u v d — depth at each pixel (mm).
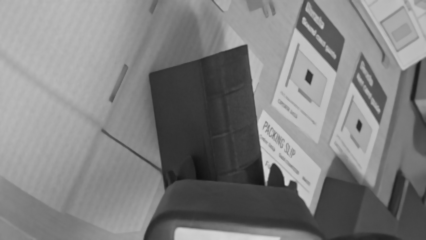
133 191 332
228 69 265
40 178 288
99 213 315
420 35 523
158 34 345
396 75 596
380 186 574
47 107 290
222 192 97
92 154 311
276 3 436
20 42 278
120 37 324
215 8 382
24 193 283
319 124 476
